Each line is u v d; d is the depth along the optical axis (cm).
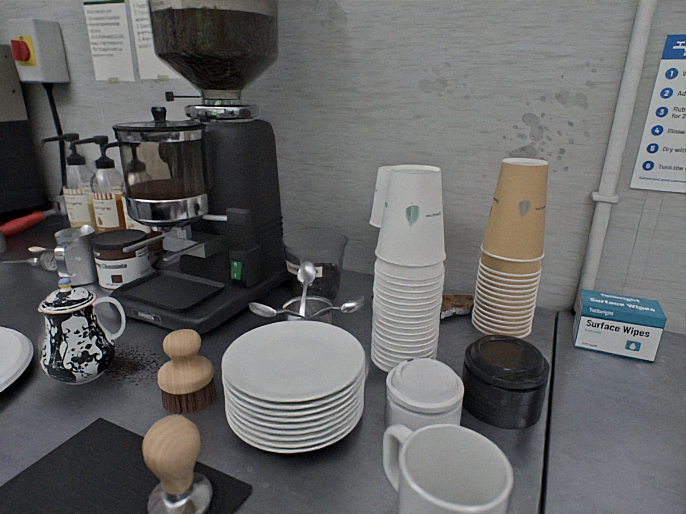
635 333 62.3
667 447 47.8
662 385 57.9
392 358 59.1
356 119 84.5
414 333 57.3
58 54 110.8
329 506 40.8
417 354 58.5
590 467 45.2
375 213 74.5
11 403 53.6
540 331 70.5
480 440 36.2
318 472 44.3
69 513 39.2
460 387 48.6
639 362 62.7
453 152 78.6
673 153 64.8
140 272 83.3
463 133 76.9
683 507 41.0
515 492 42.3
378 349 60.2
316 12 81.5
